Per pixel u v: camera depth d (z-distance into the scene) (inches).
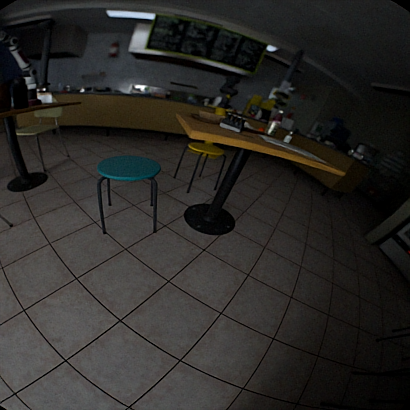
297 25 42.99
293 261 39.67
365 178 129.54
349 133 148.03
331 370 14.60
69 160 56.76
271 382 13.69
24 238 25.13
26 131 36.08
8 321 11.75
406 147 92.15
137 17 50.25
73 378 9.17
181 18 50.82
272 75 140.39
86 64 97.88
